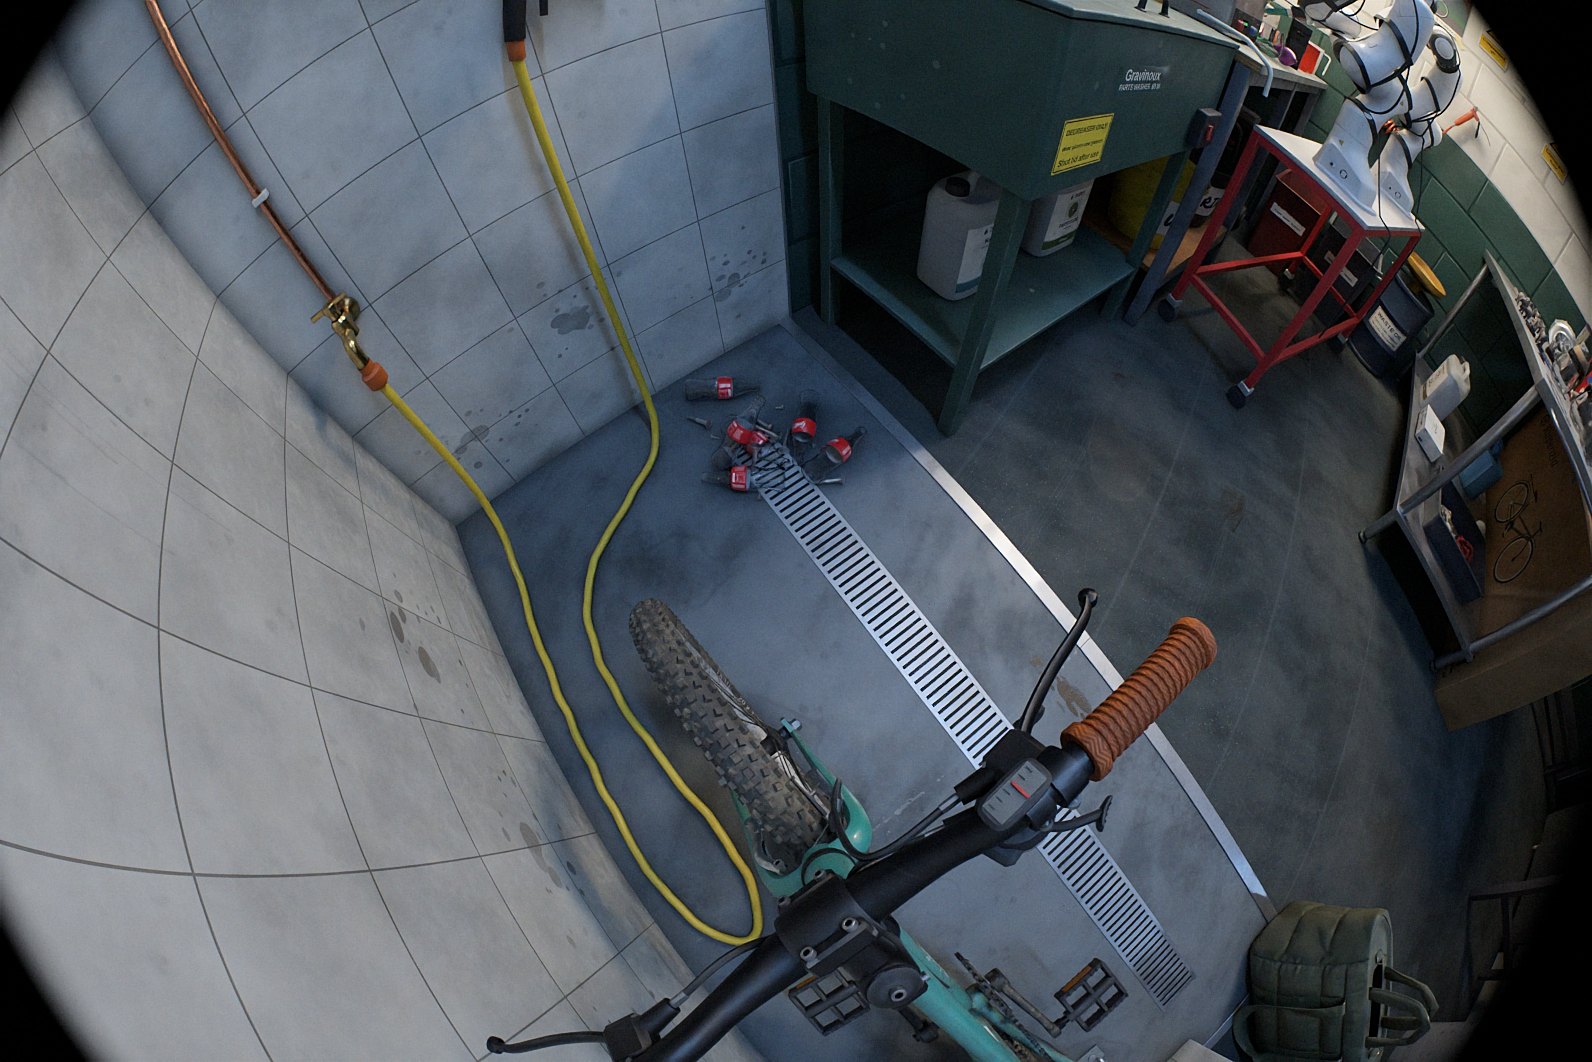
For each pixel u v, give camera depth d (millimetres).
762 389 1259
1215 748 815
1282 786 740
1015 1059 344
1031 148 531
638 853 836
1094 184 1344
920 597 1022
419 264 678
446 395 901
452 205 641
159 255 303
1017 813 200
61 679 104
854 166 1062
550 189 729
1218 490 1063
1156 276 1120
